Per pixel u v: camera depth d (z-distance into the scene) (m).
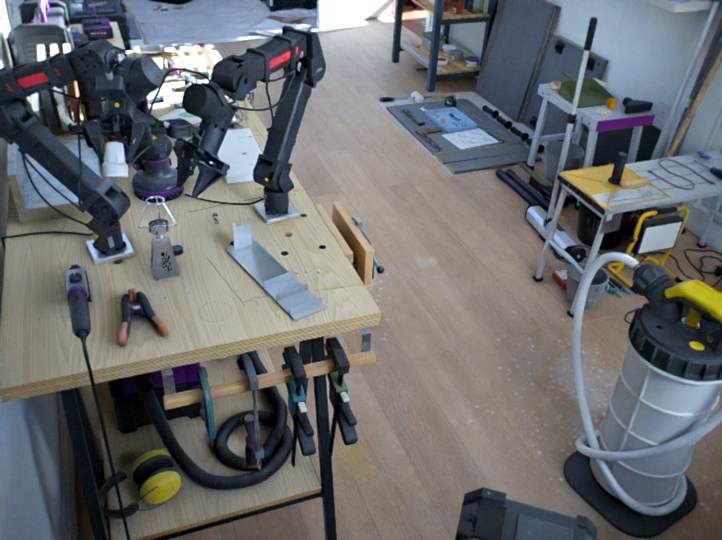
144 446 1.846
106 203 1.488
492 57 4.696
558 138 3.867
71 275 1.398
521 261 3.179
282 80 4.955
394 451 2.249
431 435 2.310
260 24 5.937
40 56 2.108
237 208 1.767
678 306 1.838
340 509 2.063
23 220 1.664
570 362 2.631
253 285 1.503
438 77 4.849
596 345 2.718
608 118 3.323
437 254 3.200
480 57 5.067
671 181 2.783
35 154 1.450
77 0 3.704
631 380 1.896
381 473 2.176
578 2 3.975
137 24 5.911
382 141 4.180
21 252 1.571
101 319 1.391
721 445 2.323
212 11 6.284
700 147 3.335
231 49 5.469
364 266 1.657
